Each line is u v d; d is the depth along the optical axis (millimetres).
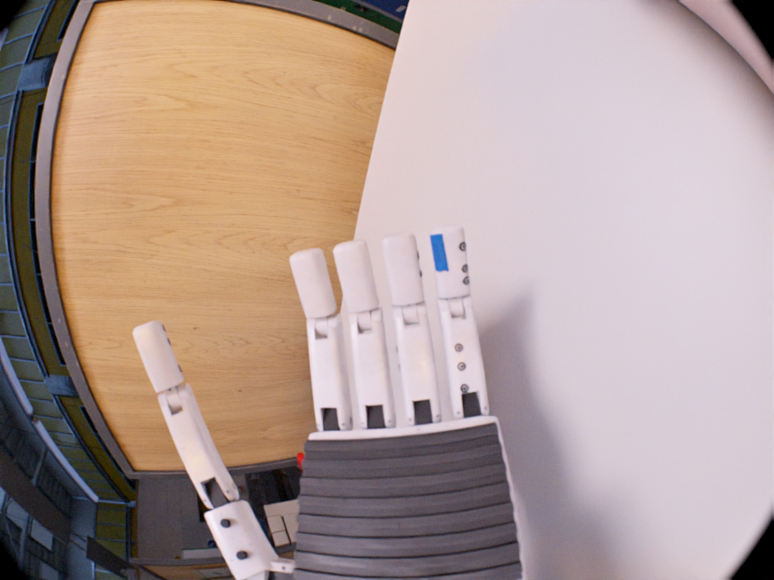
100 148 258
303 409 703
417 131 295
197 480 75
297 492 3338
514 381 188
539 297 174
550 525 133
